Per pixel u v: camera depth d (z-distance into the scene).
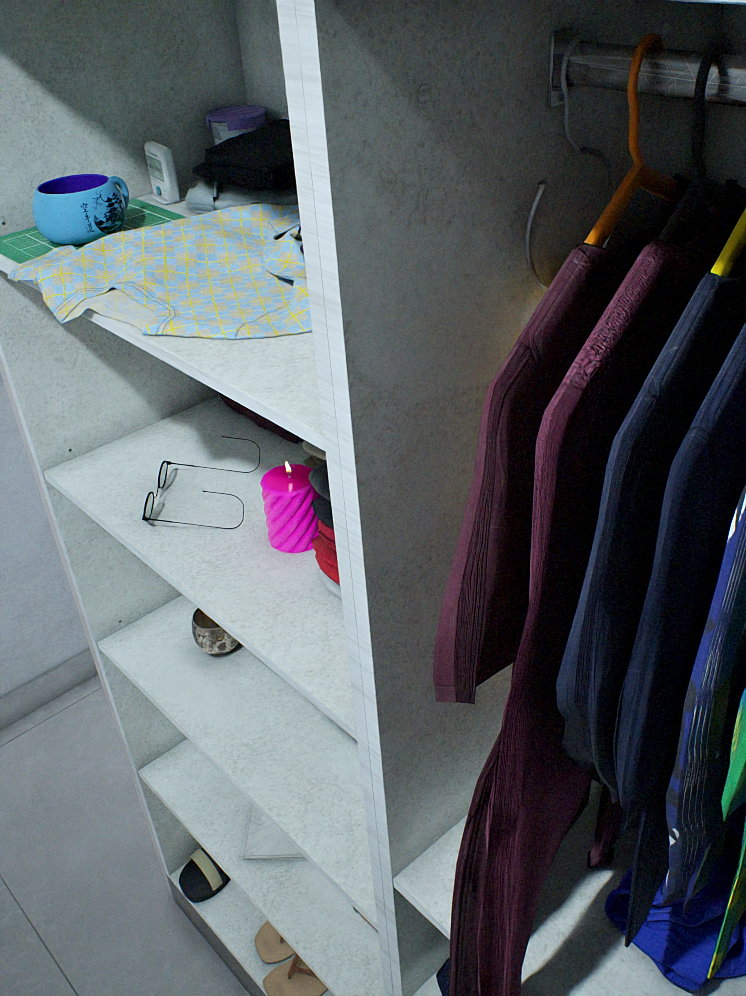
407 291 0.677
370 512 0.746
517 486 0.628
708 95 0.609
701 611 0.635
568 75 0.680
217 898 1.883
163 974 1.879
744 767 0.512
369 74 0.579
